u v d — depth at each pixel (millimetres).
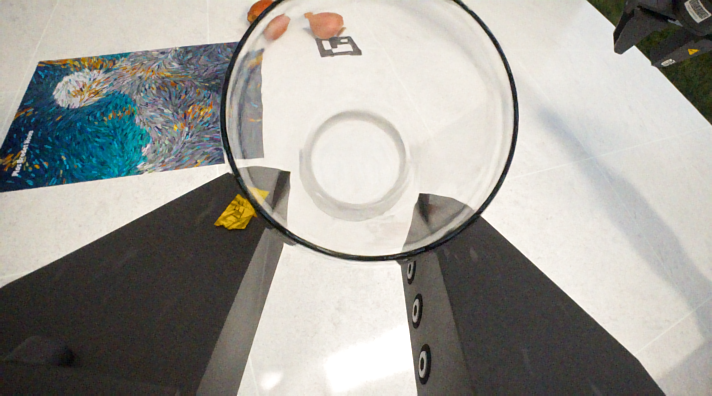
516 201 424
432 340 68
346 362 282
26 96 365
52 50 417
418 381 71
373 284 330
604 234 421
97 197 316
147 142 367
